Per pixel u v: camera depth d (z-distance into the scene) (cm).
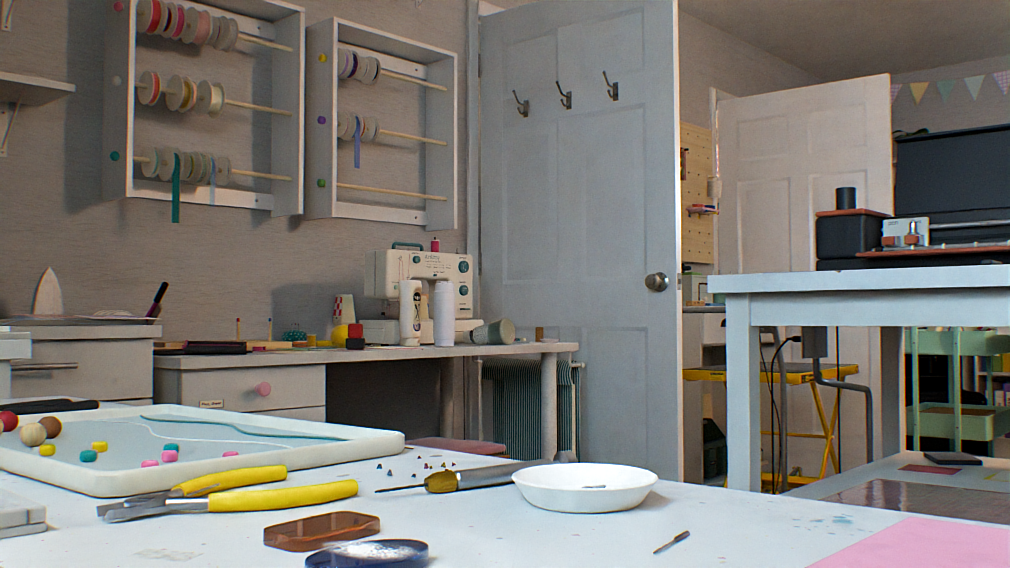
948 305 139.7
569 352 294.6
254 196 275.7
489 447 271.1
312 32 290.7
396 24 322.8
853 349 443.8
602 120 316.8
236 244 272.2
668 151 298.7
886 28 499.0
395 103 321.4
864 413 439.7
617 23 313.8
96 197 240.7
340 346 257.9
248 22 275.7
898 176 199.6
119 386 183.3
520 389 313.0
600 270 315.5
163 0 255.0
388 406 314.9
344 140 303.9
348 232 304.1
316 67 288.6
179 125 259.3
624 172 310.0
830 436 349.2
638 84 306.9
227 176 256.5
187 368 192.8
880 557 31.1
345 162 304.0
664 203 299.1
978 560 30.5
